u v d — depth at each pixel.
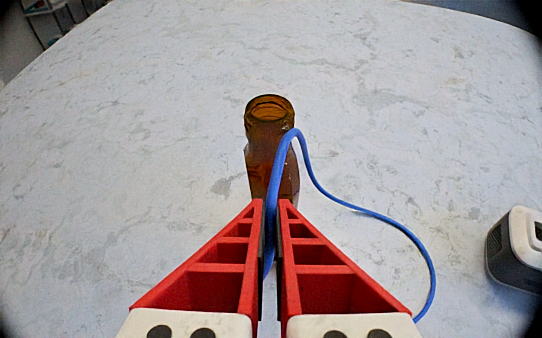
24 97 0.436
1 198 0.303
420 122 0.355
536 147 0.322
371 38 0.498
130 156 0.336
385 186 0.295
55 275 0.245
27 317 0.218
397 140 0.336
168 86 0.423
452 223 0.264
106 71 0.464
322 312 0.065
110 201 0.296
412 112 0.367
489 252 0.229
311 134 0.347
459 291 0.224
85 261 0.254
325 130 0.351
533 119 0.356
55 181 0.316
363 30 0.519
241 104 0.389
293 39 0.500
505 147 0.324
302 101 0.388
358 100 0.385
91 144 0.352
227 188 0.301
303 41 0.494
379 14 0.567
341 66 0.440
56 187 0.310
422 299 0.222
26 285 0.237
